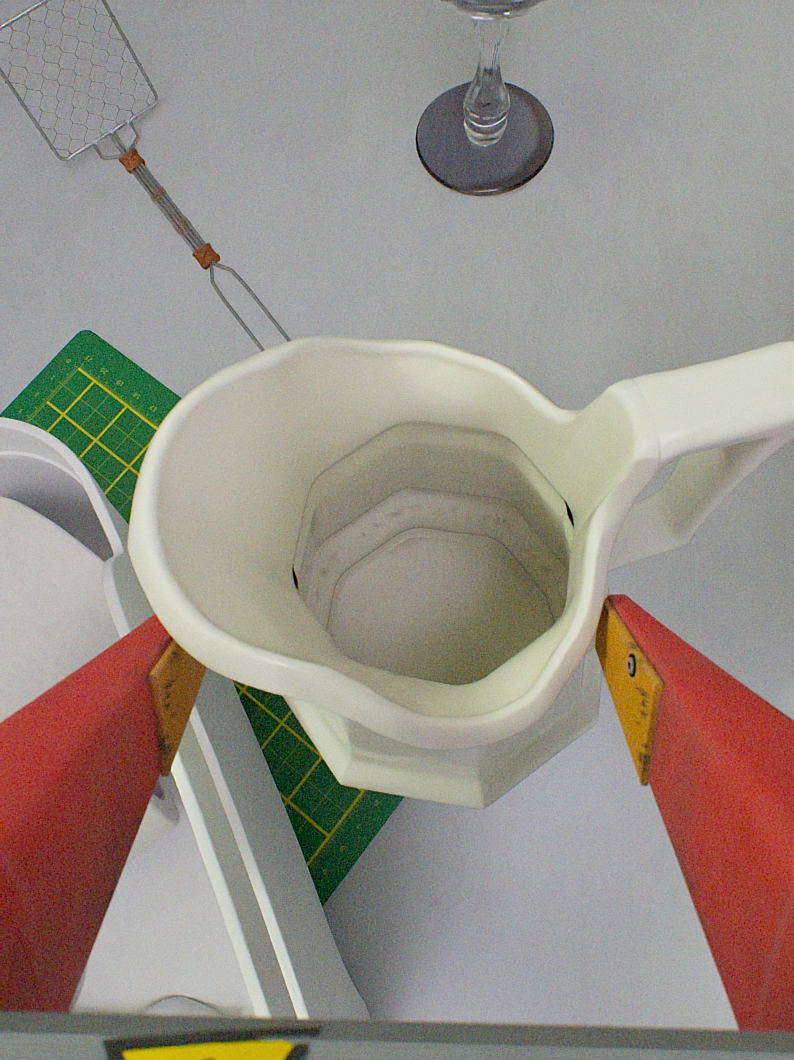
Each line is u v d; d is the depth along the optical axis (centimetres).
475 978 35.5
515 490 19.9
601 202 45.9
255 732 38.8
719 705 10.2
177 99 50.0
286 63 50.2
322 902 36.5
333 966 30.1
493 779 20.3
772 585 39.3
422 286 45.2
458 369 15.5
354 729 17.7
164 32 51.5
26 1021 5.4
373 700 11.8
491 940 35.8
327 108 49.0
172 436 12.6
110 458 43.3
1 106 50.7
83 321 46.0
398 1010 35.3
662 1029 5.5
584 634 13.3
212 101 49.7
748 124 46.7
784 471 40.9
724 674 11.1
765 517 40.3
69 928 8.6
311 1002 22.4
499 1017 35.0
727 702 10.3
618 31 49.2
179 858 33.5
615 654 13.1
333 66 49.9
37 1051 5.1
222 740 25.8
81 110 50.2
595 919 35.8
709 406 12.1
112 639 27.1
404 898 36.6
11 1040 5.2
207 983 32.1
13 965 7.4
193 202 47.8
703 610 39.2
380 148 48.0
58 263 47.2
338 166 47.8
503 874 36.6
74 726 9.6
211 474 13.2
